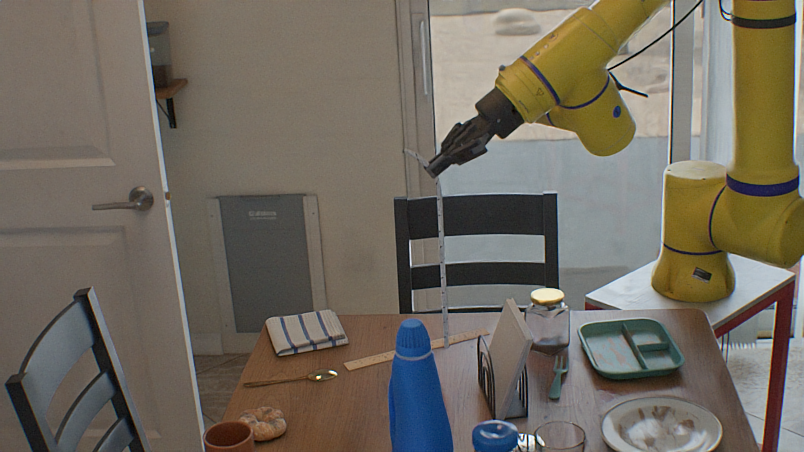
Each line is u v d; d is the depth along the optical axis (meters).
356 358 2.066
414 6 3.271
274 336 2.148
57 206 2.576
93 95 2.468
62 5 2.390
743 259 2.529
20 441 2.853
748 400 3.230
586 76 1.644
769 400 2.554
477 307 2.496
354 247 3.565
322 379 1.987
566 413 1.825
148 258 2.604
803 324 3.391
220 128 3.453
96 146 2.513
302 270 3.602
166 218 2.560
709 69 3.179
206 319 3.719
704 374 1.916
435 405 1.594
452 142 1.683
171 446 2.806
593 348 2.037
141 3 2.393
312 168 3.476
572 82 1.639
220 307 3.677
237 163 3.493
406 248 2.446
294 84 3.377
